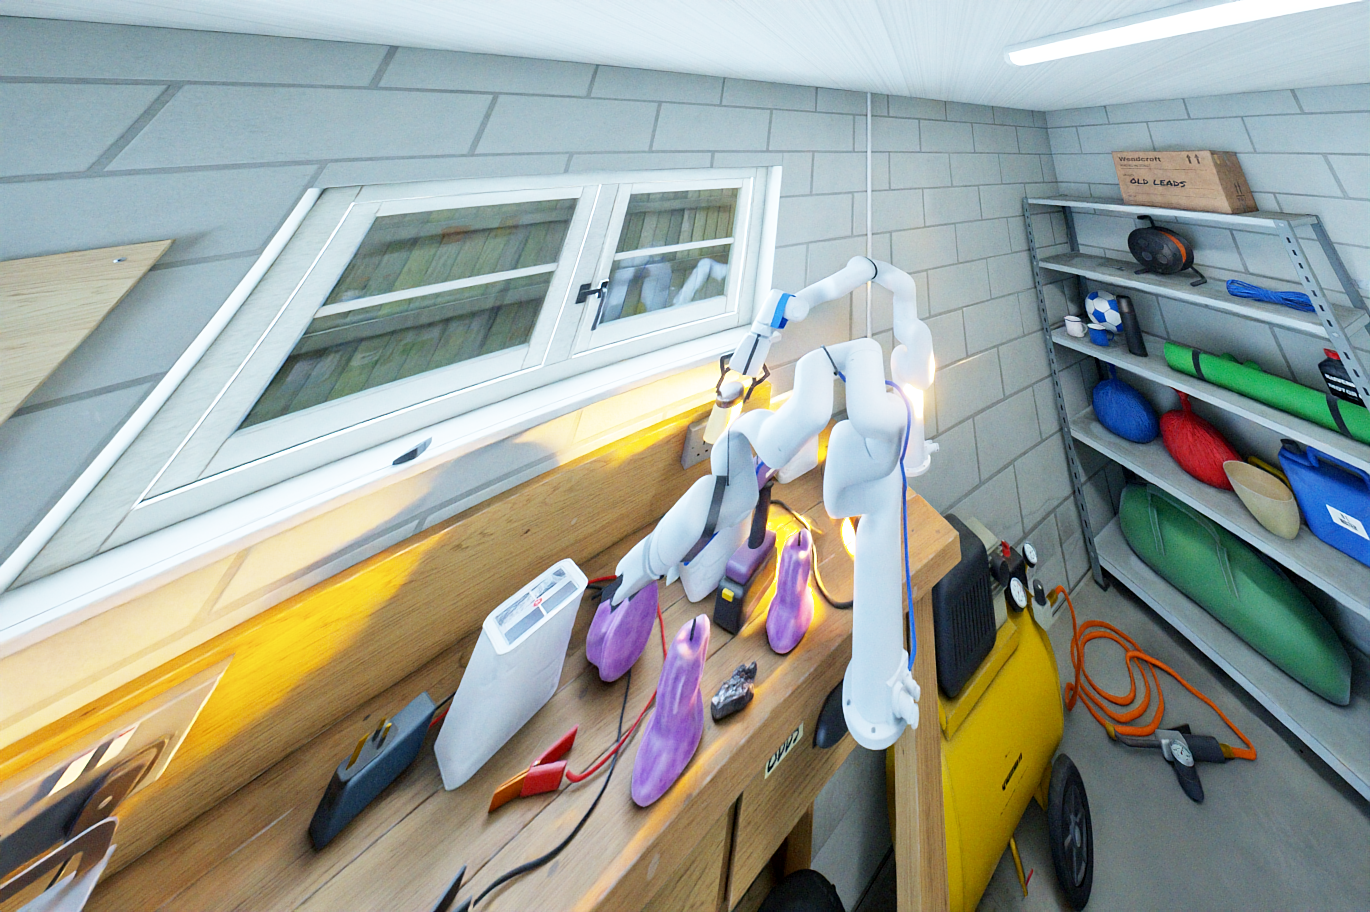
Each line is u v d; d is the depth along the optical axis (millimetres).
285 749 1063
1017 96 2535
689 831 907
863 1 1025
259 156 1180
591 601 1188
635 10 1069
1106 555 2191
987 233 2528
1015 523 2081
